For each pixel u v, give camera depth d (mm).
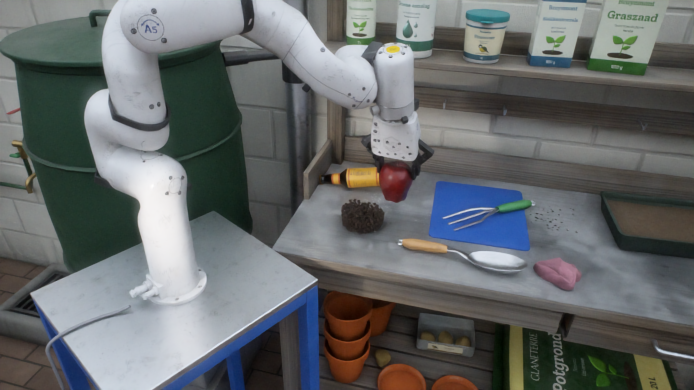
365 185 1474
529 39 1310
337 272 1246
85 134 1130
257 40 811
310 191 1449
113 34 773
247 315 980
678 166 1453
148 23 684
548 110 1395
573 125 1471
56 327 943
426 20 1238
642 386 1476
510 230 1321
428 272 1170
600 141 1474
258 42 816
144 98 800
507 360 1568
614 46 1181
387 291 1235
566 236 1310
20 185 2183
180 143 1210
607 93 1402
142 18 680
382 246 1256
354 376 1576
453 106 1459
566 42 1207
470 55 1260
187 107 1203
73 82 1087
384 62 871
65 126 1129
